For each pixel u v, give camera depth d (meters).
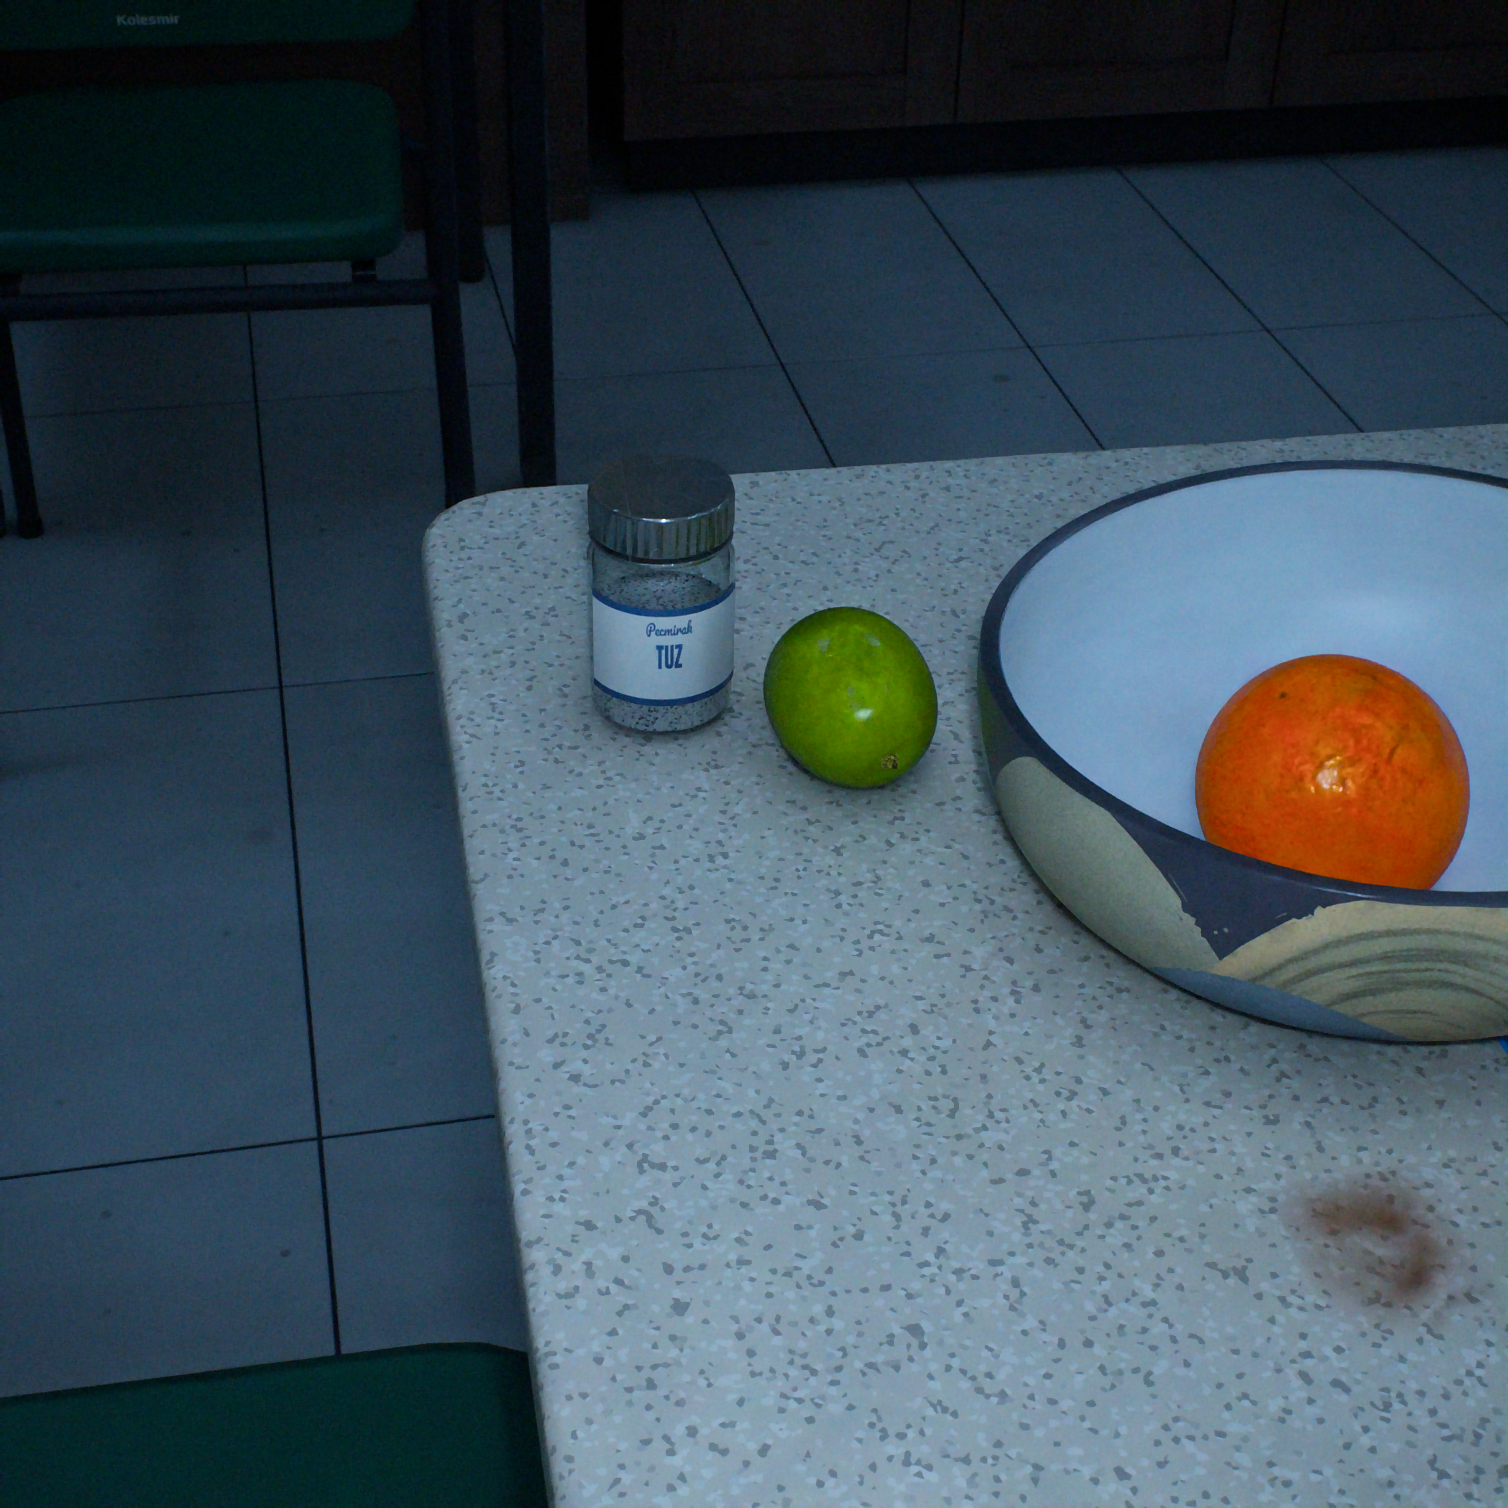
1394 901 0.574
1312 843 0.634
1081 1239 0.583
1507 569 0.750
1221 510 0.758
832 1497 0.518
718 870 0.705
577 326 2.810
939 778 0.747
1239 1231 0.587
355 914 1.873
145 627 2.225
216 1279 1.552
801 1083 0.628
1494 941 0.577
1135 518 0.745
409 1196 1.618
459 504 0.891
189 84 2.120
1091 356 2.771
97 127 2.024
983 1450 0.529
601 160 3.269
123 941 1.839
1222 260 3.020
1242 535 0.765
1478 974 0.584
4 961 1.816
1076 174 3.263
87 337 2.755
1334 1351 0.555
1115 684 0.753
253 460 2.509
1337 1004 0.599
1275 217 3.147
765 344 2.779
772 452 2.550
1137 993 0.662
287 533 2.380
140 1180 1.625
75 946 1.833
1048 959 0.673
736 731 0.767
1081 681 0.746
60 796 1.997
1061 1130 0.615
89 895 1.886
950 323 2.840
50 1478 0.860
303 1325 1.521
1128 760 0.739
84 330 2.771
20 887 1.893
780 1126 0.614
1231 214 3.153
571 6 2.922
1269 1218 0.591
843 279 2.944
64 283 2.883
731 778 0.745
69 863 1.920
